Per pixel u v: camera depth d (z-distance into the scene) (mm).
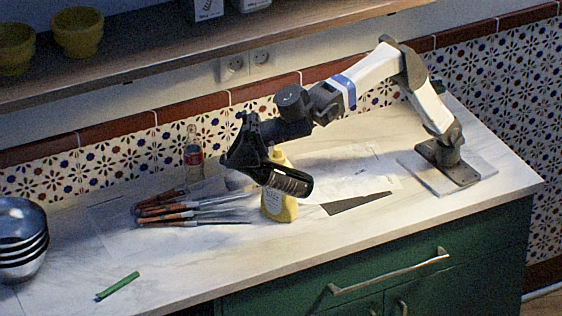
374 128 3357
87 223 3057
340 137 3327
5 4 2804
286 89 2714
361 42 3302
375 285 3119
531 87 3655
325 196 3118
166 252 2962
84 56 2774
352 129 3355
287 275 2968
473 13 3419
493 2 3430
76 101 3017
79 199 3134
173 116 3145
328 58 3282
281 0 2971
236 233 3014
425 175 3163
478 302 3329
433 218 3051
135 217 3070
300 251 2955
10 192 3062
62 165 3086
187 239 2999
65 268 2924
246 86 3198
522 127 3726
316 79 3282
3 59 2679
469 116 3393
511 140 3735
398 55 2833
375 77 2828
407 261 3124
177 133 3188
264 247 2969
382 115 3406
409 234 3078
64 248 2982
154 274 2900
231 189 3135
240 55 3140
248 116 2762
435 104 3018
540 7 3496
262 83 3213
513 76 3600
